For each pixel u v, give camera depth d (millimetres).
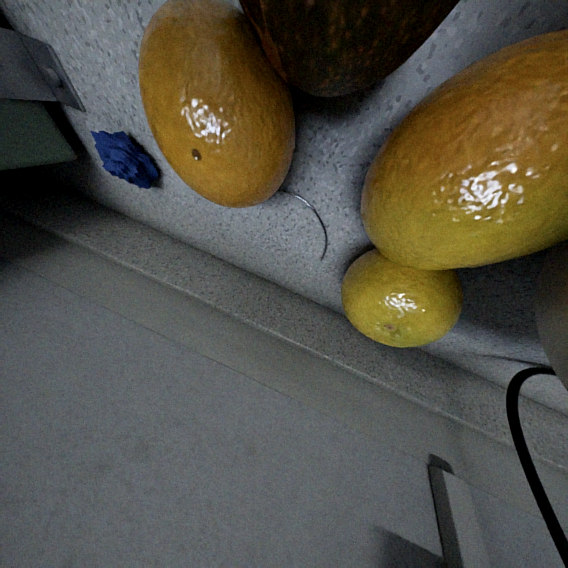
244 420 147
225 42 53
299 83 54
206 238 213
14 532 93
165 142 68
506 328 153
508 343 164
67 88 134
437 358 219
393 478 147
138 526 103
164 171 162
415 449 161
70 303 170
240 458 132
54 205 221
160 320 177
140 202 208
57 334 152
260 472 130
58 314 162
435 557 125
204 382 157
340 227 140
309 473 136
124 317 175
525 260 111
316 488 132
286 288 230
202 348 171
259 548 109
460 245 54
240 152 68
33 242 197
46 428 118
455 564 119
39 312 159
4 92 123
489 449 178
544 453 175
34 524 95
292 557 110
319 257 171
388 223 67
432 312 86
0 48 116
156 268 199
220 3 54
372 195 71
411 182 55
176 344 171
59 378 135
